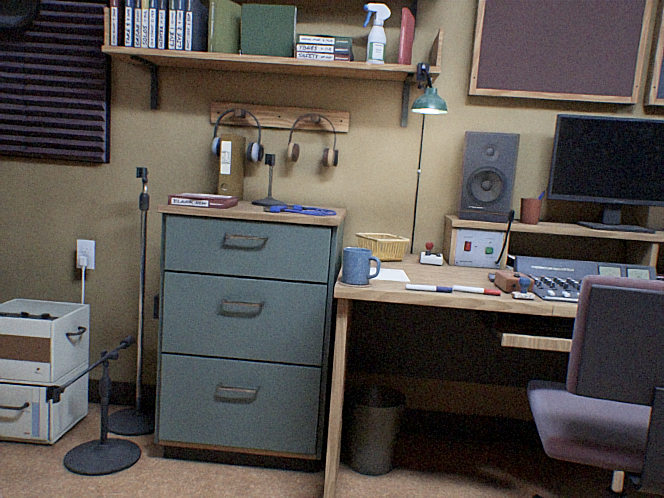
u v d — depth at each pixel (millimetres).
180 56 2071
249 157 2256
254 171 2352
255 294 1944
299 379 1972
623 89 2169
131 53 2081
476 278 1896
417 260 2186
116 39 2105
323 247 1908
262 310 1949
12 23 2190
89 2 2309
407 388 2427
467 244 2103
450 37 2234
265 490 1943
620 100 2171
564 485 2118
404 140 2296
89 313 2478
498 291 1637
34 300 2328
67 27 2276
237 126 2333
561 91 2184
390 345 2331
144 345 2480
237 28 2209
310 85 2293
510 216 1976
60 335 2120
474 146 2071
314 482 2012
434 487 2036
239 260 1932
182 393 2007
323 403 1996
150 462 2069
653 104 2166
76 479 1937
